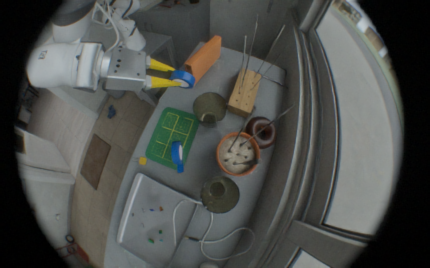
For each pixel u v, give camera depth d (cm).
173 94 44.2
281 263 14.8
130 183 34.9
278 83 46.0
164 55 132.9
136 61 21.5
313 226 16.2
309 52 39.8
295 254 14.1
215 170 36.9
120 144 124.4
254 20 96.1
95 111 127.9
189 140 39.2
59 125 130.0
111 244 26.7
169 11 74.3
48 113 138.4
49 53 6.5
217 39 39.4
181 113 41.8
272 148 38.9
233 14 98.1
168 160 37.3
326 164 22.3
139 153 37.9
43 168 59.0
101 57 15.2
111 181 111.7
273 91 45.4
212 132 40.3
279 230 22.3
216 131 40.4
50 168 71.3
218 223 32.1
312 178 24.9
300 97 34.6
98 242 83.2
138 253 26.6
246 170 29.7
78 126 130.0
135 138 126.8
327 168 21.5
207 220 32.4
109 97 142.8
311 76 35.0
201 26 103.9
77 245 70.1
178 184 35.5
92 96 115.1
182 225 31.6
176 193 34.6
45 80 8.0
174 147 32.3
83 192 103.4
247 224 31.9
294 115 35.6
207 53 39.0
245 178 36.2
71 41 10.7
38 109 144.4
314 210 19.5
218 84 45.6
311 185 24.1
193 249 29.1
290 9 63.7
